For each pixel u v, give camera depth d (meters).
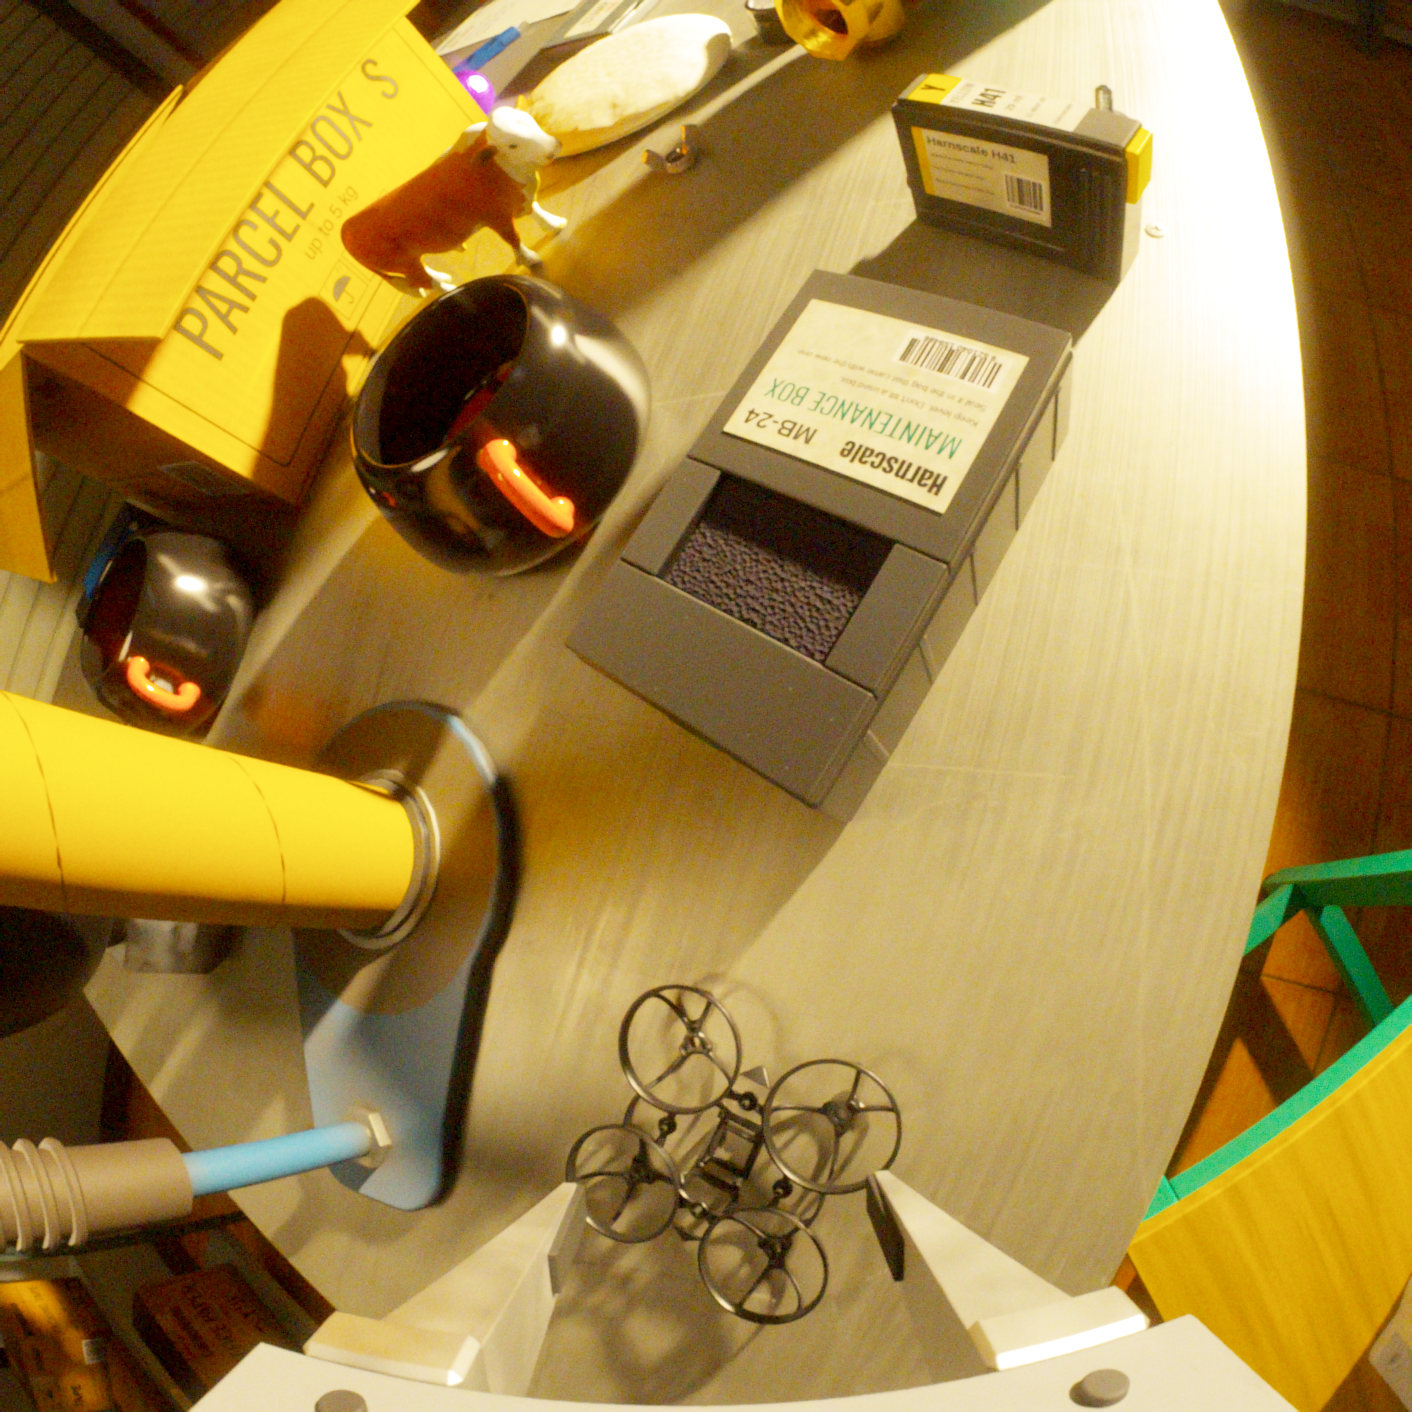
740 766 0.210
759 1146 0.176
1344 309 0.858
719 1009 0.179
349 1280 0.216
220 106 0.210
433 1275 0.203
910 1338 0.144
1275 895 0.666
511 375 0.204
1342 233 0.873
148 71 0.990
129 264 0.193
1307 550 0.834
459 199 0.273
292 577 0.333
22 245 0.950
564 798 0.232
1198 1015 0.142
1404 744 0.713
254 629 0.337
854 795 0.179
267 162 0.196
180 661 0.296
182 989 0.297
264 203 0.277
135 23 0.912
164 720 0.309
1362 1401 0.147
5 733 0.118
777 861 0.198
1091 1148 0.144
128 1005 0.318
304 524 0.342
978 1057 0.162
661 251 0.287
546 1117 0.204
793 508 0.176
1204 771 0.157
